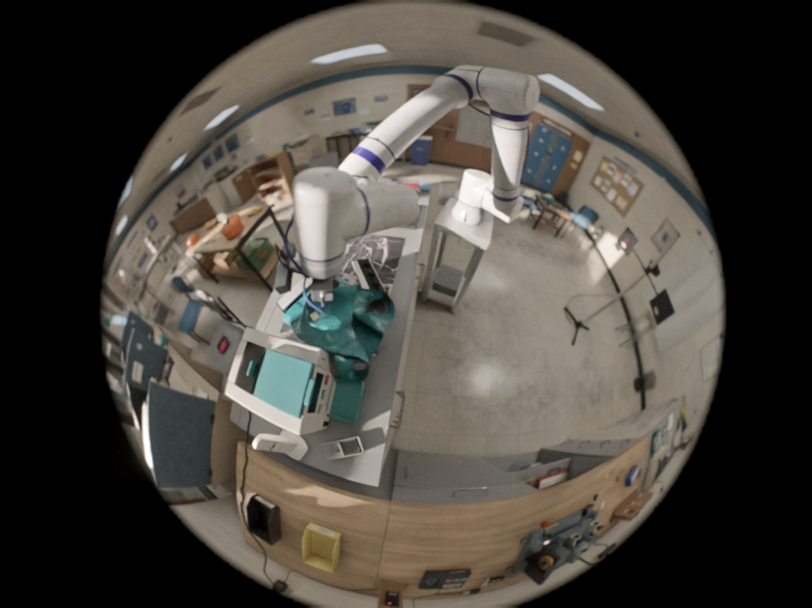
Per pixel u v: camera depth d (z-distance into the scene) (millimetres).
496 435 1155
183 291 975
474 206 873
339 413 448
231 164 2960
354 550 215
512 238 2301
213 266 1744
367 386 509
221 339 909
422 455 954
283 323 586
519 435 1141
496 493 414
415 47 734
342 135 2698
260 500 237
